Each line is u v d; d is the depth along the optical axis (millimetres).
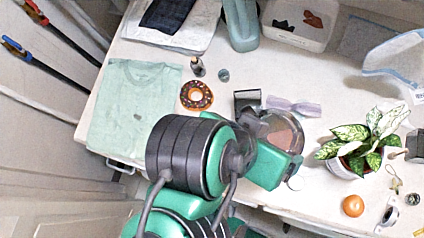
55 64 1089
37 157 1115
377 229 735
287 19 938
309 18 926
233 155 258
